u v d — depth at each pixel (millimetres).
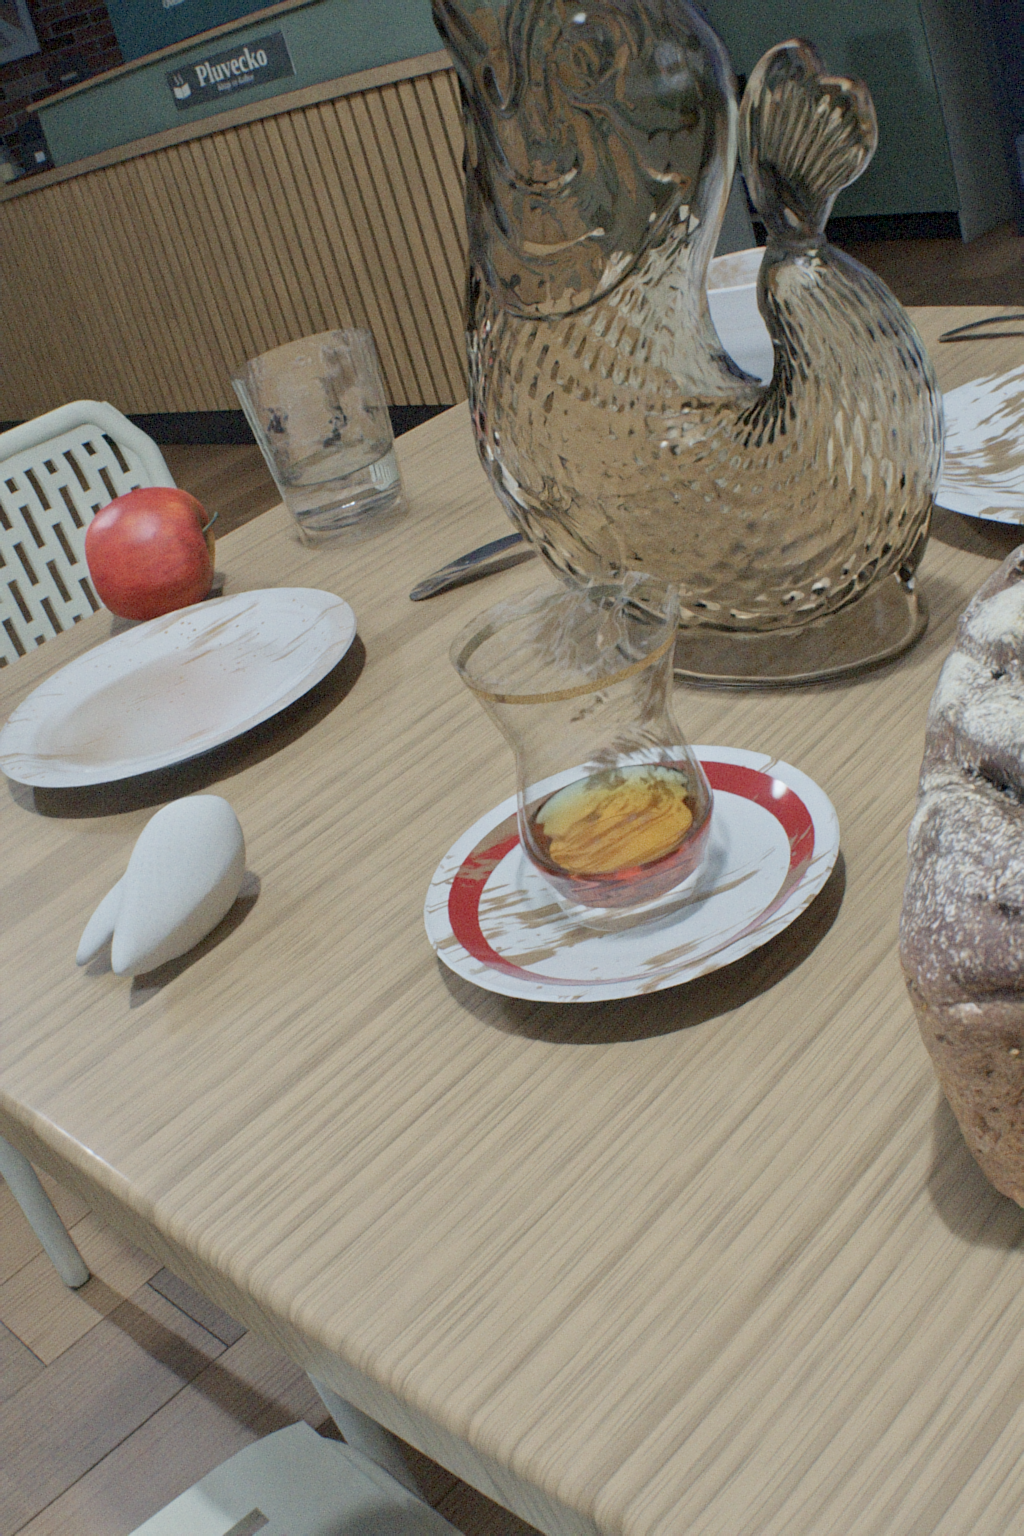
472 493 752
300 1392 1224
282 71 3227
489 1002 386
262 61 3252
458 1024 382
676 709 495
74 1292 1402
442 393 3458
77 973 455
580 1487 252
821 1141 311
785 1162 309
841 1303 272
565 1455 259
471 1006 387
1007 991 233
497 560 660
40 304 4547
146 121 3675
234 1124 370
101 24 6339
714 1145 319
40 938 480
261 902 461
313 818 499
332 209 3370
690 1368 269
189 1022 415
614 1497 248
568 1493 253
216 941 449
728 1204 303
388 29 2946
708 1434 255
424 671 578
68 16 6212
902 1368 254
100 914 445
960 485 559
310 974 420
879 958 357
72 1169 384
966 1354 253
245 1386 1244
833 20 3931
